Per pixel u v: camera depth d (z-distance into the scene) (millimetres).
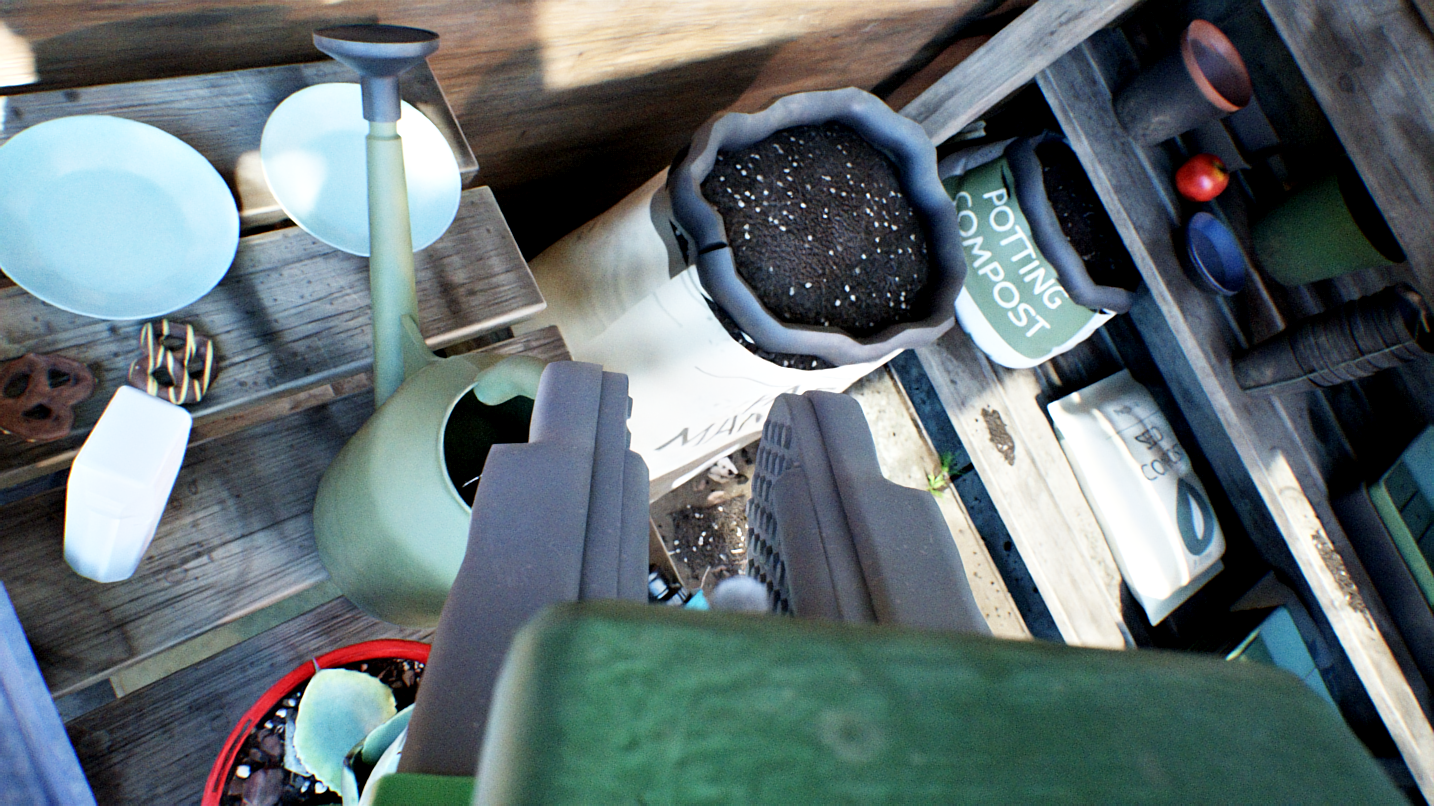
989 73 1271
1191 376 1830
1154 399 1792
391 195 501
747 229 860
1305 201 1398
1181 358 1833
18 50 558
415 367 529
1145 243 1304
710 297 830
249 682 502
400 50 456
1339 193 1350
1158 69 1313
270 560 527
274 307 573
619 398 117
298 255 591
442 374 477
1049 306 1461
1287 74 1569
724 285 802
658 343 885
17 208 511
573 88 953
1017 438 1552
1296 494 1295
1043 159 1494
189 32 612
